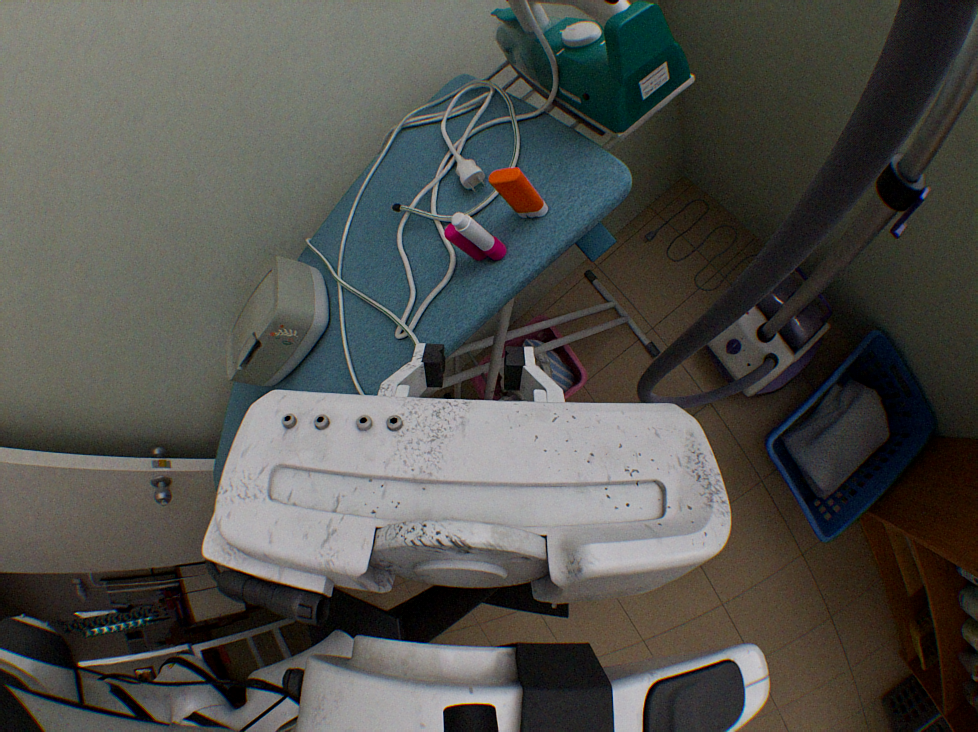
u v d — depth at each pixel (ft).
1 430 0.891
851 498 1.663
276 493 0.336
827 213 0.358
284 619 5.945
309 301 1.372
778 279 0.590
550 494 0.357
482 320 1.083
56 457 1.204
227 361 1.524
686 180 3.246
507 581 0.368
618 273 3.599
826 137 1.122
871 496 1.453
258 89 1.044
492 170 1.122
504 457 0.383
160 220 1.209
